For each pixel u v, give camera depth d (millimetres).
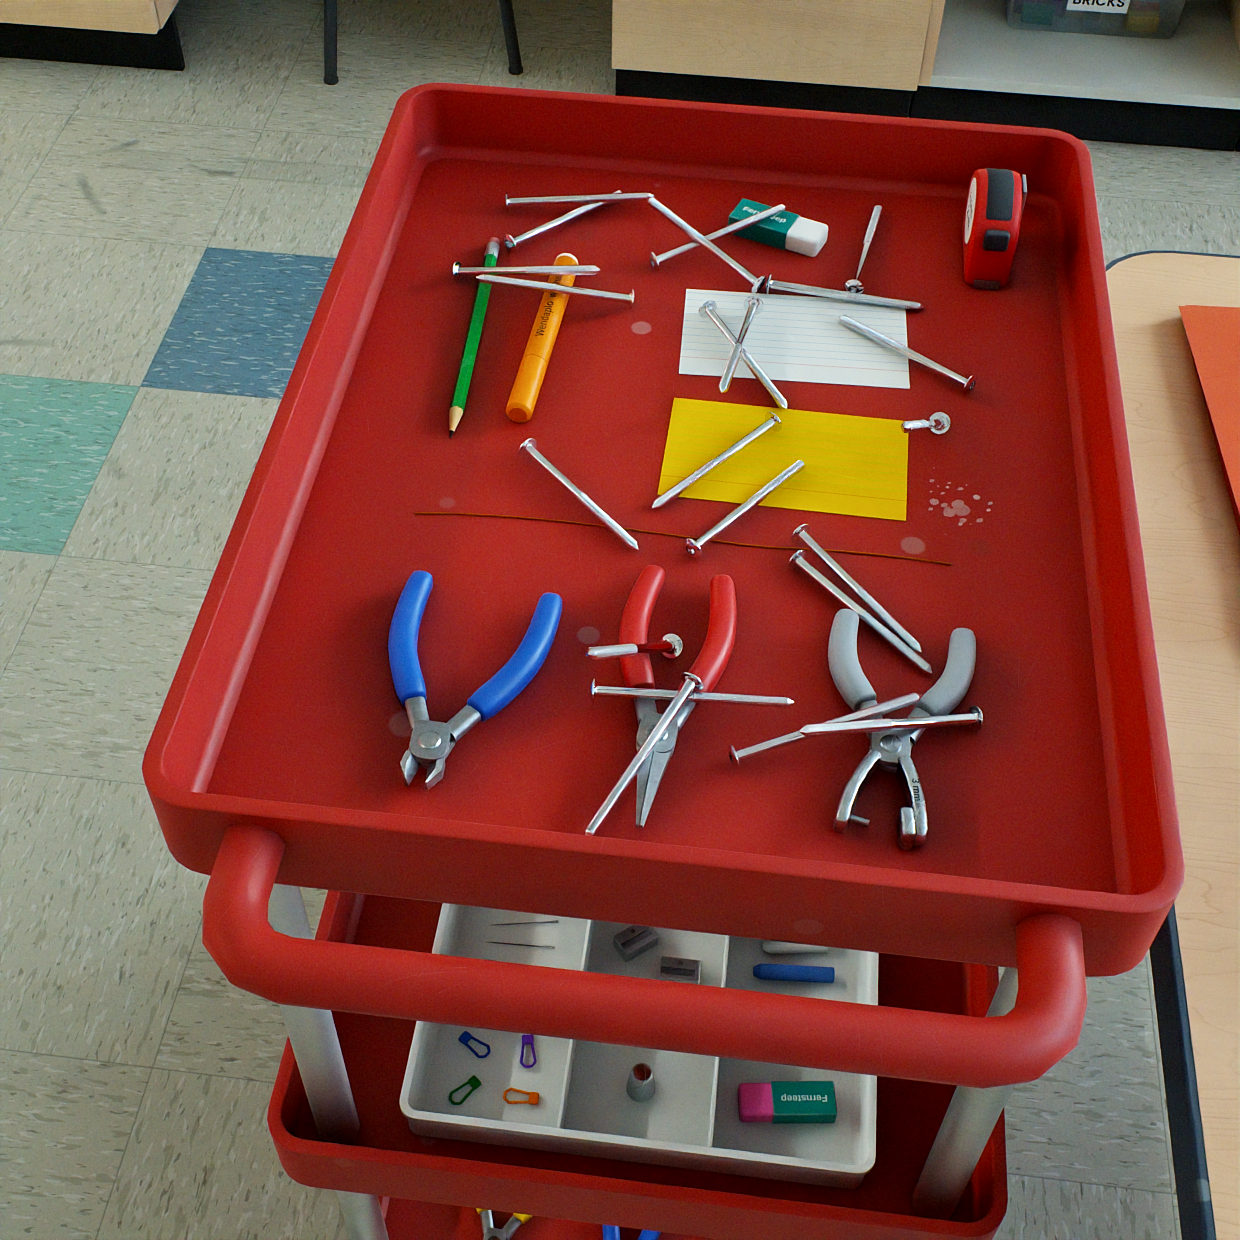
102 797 1654
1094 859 680
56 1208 1375
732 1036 589
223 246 2274
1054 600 777
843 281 940
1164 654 853
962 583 784
